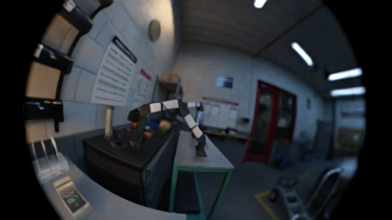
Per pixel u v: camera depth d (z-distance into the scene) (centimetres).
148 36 83.2
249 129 236.5
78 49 17.6
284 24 90.5
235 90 240.3
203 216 59.3
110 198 16.6
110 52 43.5
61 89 14.7
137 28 59.4
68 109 21.5
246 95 238.5
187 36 234.3
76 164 23.2
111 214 10.7
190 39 247.0
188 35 229.4
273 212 56.9
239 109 239.0
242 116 238.2
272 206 69.3
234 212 75.9
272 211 59.5
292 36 105.5
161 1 65.6
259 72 237.0
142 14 53.8
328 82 121.3
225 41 227.4
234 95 240.3
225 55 243.2
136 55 76.9
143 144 47.8
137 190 34.7
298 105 225.9
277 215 48.0
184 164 46.5
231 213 74.8
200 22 173.8
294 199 53.7
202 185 134.1
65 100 18.7
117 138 53.8
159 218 17.5
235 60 241.4
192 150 68.5
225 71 242.5
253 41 190.8
